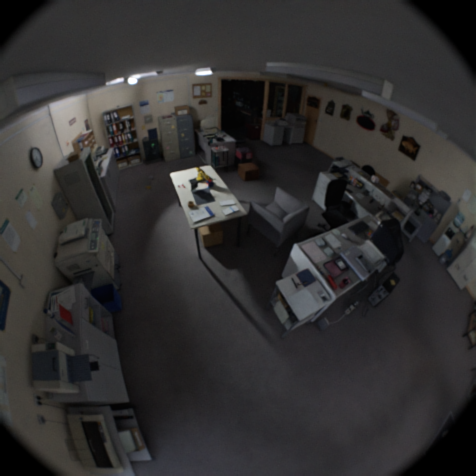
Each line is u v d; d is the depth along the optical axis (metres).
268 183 4.669
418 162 3.230
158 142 5.555
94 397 0.974
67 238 1.875
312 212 3.924
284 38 0.435
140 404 1.517
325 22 0.211
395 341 1.909
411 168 3.505
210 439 1.301
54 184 2.114
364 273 1.929
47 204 1.875
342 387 1.631
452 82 0.123
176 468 0.976
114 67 0.844
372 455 0.780
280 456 1.107
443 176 2.606
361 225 2.586
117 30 0.241
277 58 1.017
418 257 3.009
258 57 1.089
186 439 1.279
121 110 4.330
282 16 0.237
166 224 3.589
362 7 0.095
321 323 2.198
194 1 0.177
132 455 0.956
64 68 0.375
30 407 0.489
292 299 1.824
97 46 0.306
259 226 3.020
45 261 1.627
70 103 2.600
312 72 0.999
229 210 2.689
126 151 5.006
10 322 0.774
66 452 0.449
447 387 0.961
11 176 1.094
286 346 2.102
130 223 3.602
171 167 5.250
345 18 0.158
